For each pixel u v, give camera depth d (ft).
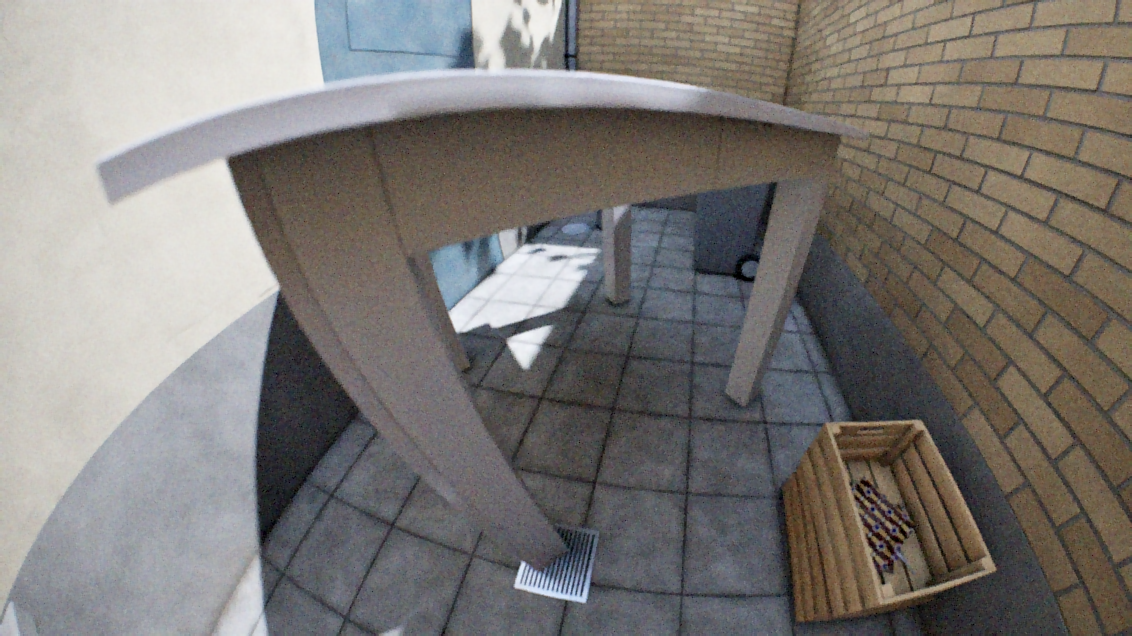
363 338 0.689
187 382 1.026
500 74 0.548
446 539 2.177
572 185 0.991
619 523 2.633
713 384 4.289
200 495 0.923
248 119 0.253
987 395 1.920
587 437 3.402
